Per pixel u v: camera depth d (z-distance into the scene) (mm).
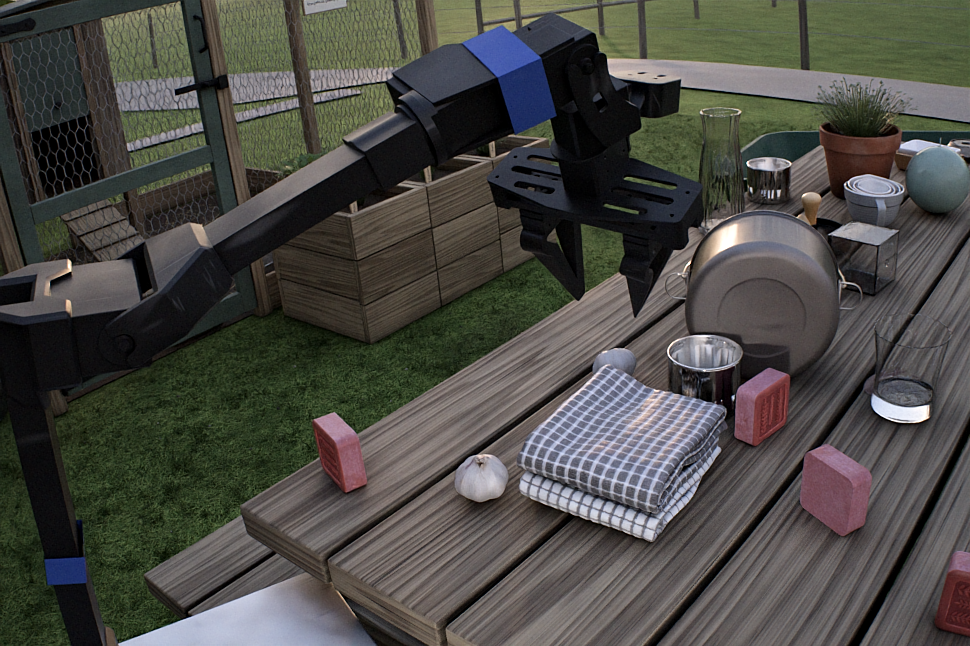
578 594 717
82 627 507
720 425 849
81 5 2456
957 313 1088
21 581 1935
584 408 854
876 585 671
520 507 837
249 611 840
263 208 477
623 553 758
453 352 2824
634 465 764
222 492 2227
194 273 446
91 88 3405
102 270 487
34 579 1940
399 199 2893
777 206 1539
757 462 855
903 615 634
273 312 3283
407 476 904
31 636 1755
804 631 640
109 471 2348
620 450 786
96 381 2777
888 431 869
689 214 555
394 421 1007
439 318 3073
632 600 702
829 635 631
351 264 2843
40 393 426
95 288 459
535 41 503
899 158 1666
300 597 854
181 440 2489
